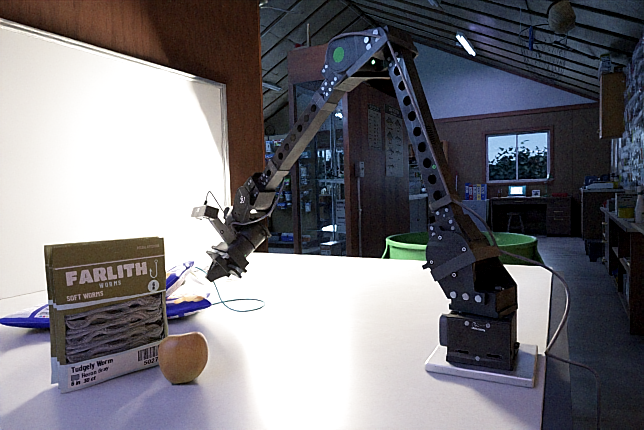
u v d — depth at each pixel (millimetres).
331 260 1684
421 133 706
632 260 2903
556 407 534
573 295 3994
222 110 1974
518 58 7642
